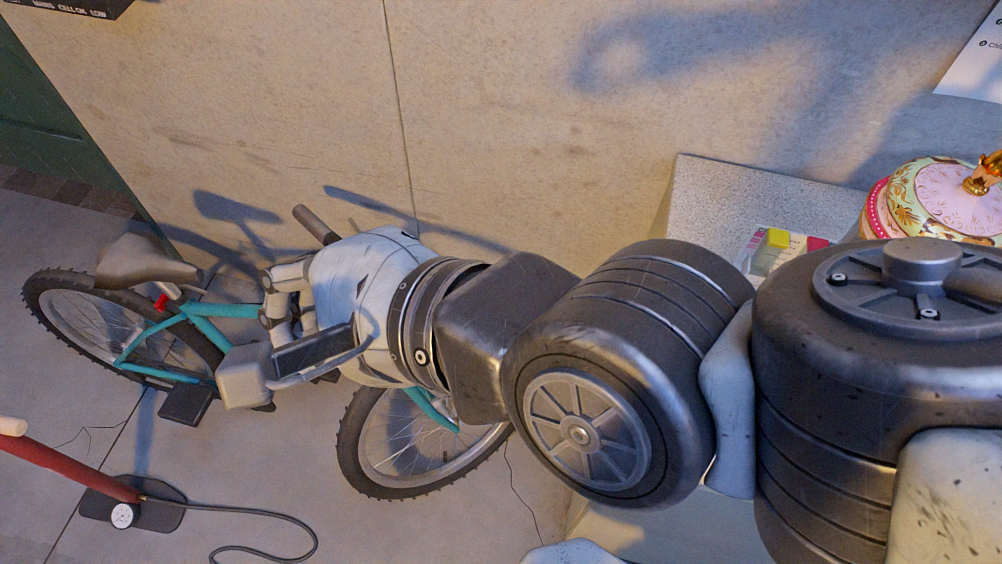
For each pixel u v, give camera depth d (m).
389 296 0.256
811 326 0.137
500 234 1.248
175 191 1.462
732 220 0.853
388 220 1.317
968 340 0.121
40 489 1.467
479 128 1.010
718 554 1.043
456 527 1.426
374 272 0.261
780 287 0.156
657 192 1.023
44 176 2.008
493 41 0.858
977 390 0.112
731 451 0.168
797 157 0.882
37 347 1.672
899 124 0.791
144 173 1.430
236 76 1.062
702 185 0.887
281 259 1.613
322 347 0.250
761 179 0.894
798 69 0.767
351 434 1.171
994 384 0.111
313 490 1.470
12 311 1.733
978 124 0.759
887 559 0.133
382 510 1.446
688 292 0.186
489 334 0.211
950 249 0.133
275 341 0.330
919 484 0.116
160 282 1.116
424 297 0.239
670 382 0.161
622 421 0.171
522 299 0.228
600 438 0.178
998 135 0.763
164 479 1.482
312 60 0.982
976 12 0.650
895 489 0.125
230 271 1.768
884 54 0.719
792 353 0.136
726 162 0.927
